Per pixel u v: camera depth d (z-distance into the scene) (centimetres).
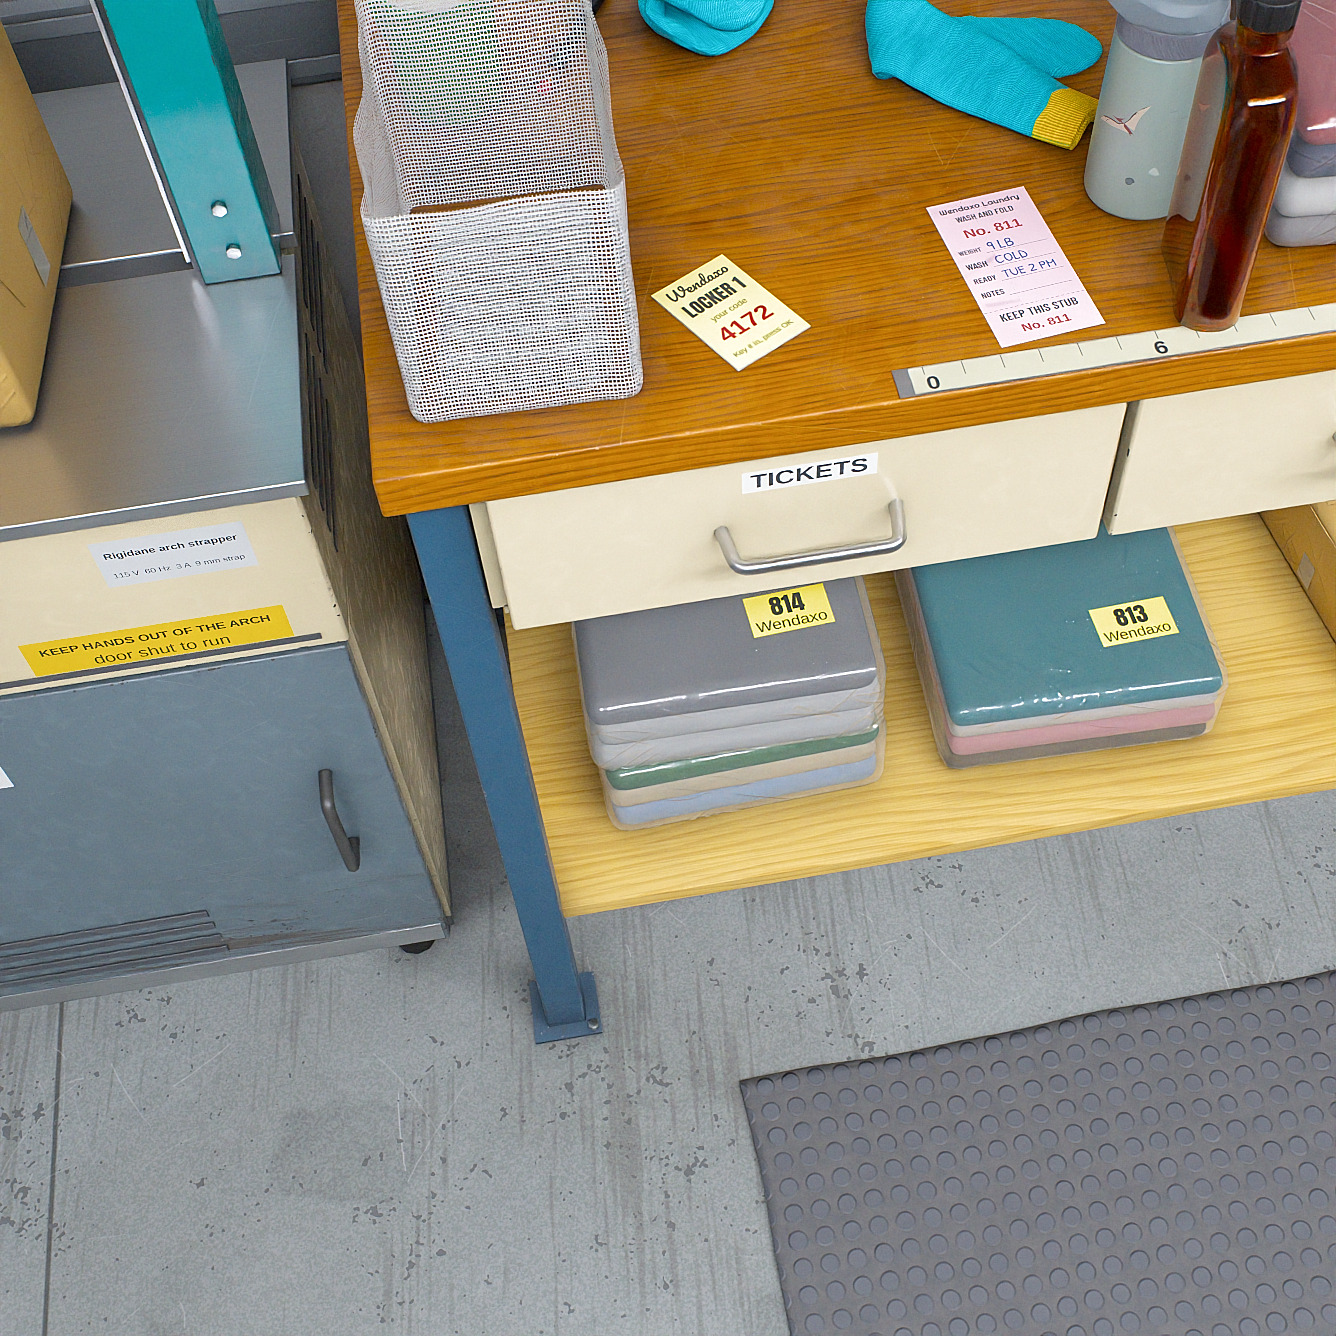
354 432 161.4
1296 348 108.7
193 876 161.0
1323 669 175.0
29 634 129.0
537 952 166.0
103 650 131.8
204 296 130.4
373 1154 173.7
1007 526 120.4
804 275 113.8
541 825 148.5
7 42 125.2
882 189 118.3
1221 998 178.1
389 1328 163.8
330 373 150.5
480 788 198.0
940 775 170.2
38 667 132.2
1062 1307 161.3
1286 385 112.9
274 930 171.7
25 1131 177.1
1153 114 108.0
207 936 170.3
